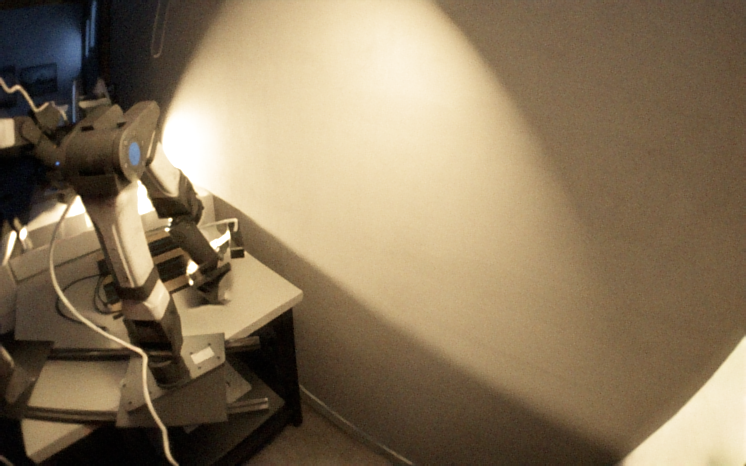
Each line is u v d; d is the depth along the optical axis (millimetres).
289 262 836
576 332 420
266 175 774
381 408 824
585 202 363
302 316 895
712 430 198
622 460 390
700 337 276
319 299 807
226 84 771
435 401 674
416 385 694
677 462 234
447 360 608
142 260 302
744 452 112
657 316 324
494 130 412
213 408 359
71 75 4552
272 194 783
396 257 600
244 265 757
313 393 1068
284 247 827
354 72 517
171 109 1084
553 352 455
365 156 566
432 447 752
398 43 449
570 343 431
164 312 340
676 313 302
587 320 403
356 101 537
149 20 1071
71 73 4529
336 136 591
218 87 801
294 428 996
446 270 541
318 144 627
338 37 510
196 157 1028
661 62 234
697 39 187
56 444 211
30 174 3025
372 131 539
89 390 317
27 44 3100
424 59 435
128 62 1453
